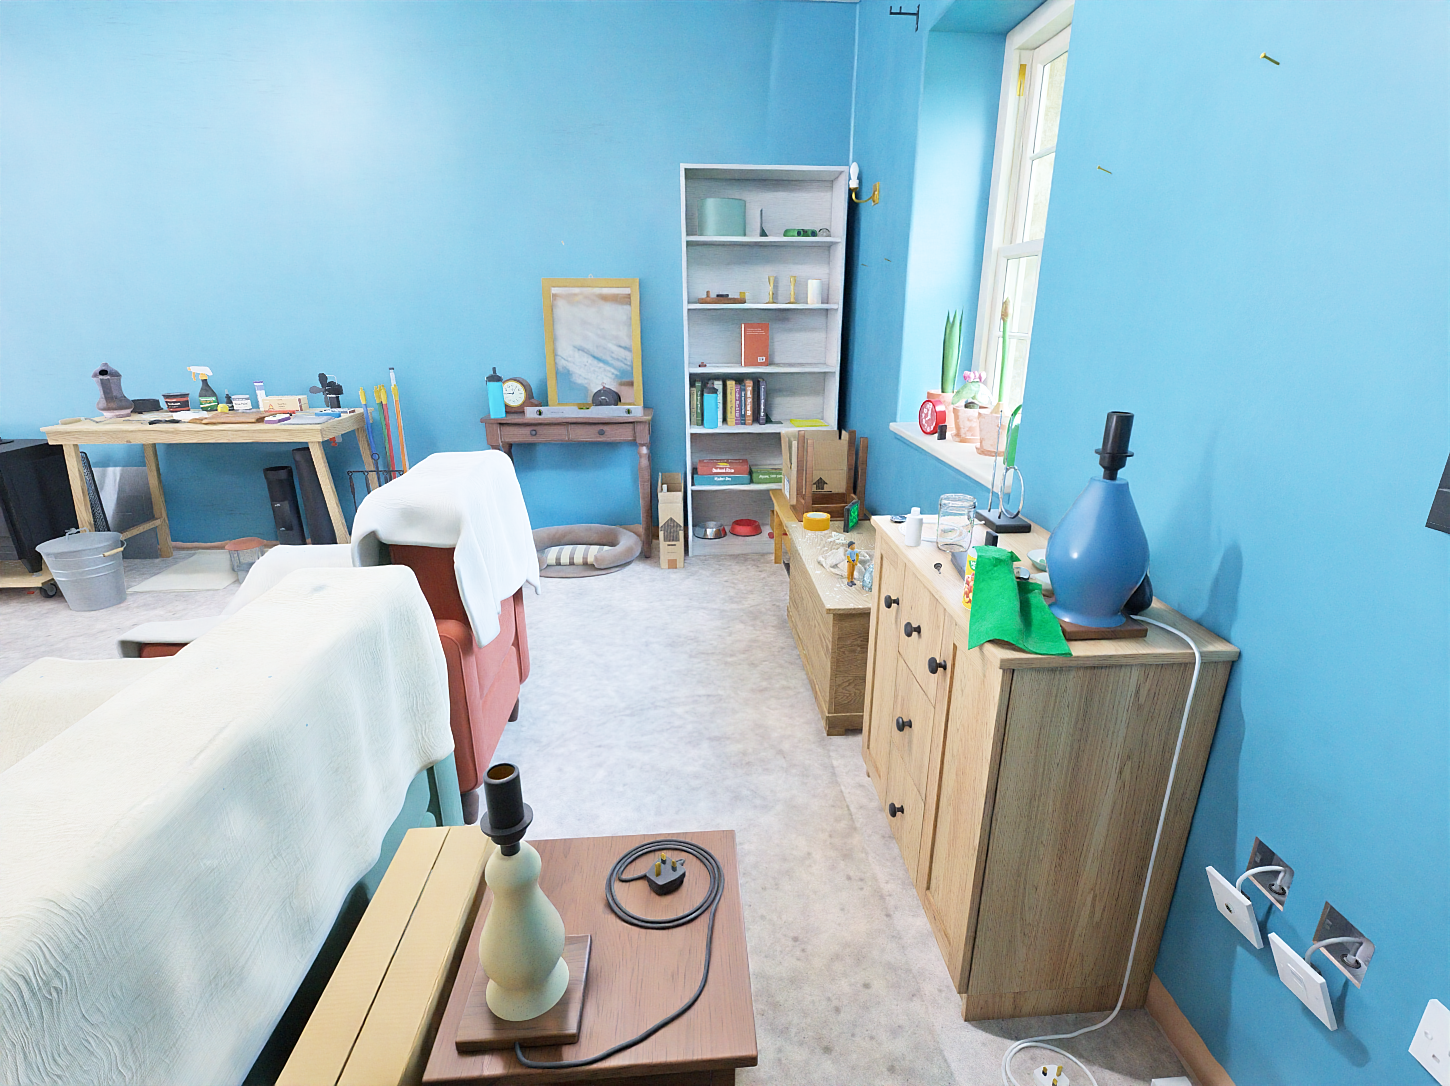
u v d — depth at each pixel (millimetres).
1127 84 1402
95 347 3652
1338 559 972
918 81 2613
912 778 1608
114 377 3392
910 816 1629
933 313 2855
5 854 648
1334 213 966
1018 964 1346
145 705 876
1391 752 904
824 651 2306
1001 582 1219
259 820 870
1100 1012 1404
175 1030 709
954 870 1383
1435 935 856
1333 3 960
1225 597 1178
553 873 1084
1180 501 1280
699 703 2493
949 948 1398
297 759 938
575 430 3677
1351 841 962
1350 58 937
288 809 919
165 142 3387
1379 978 927
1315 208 994
